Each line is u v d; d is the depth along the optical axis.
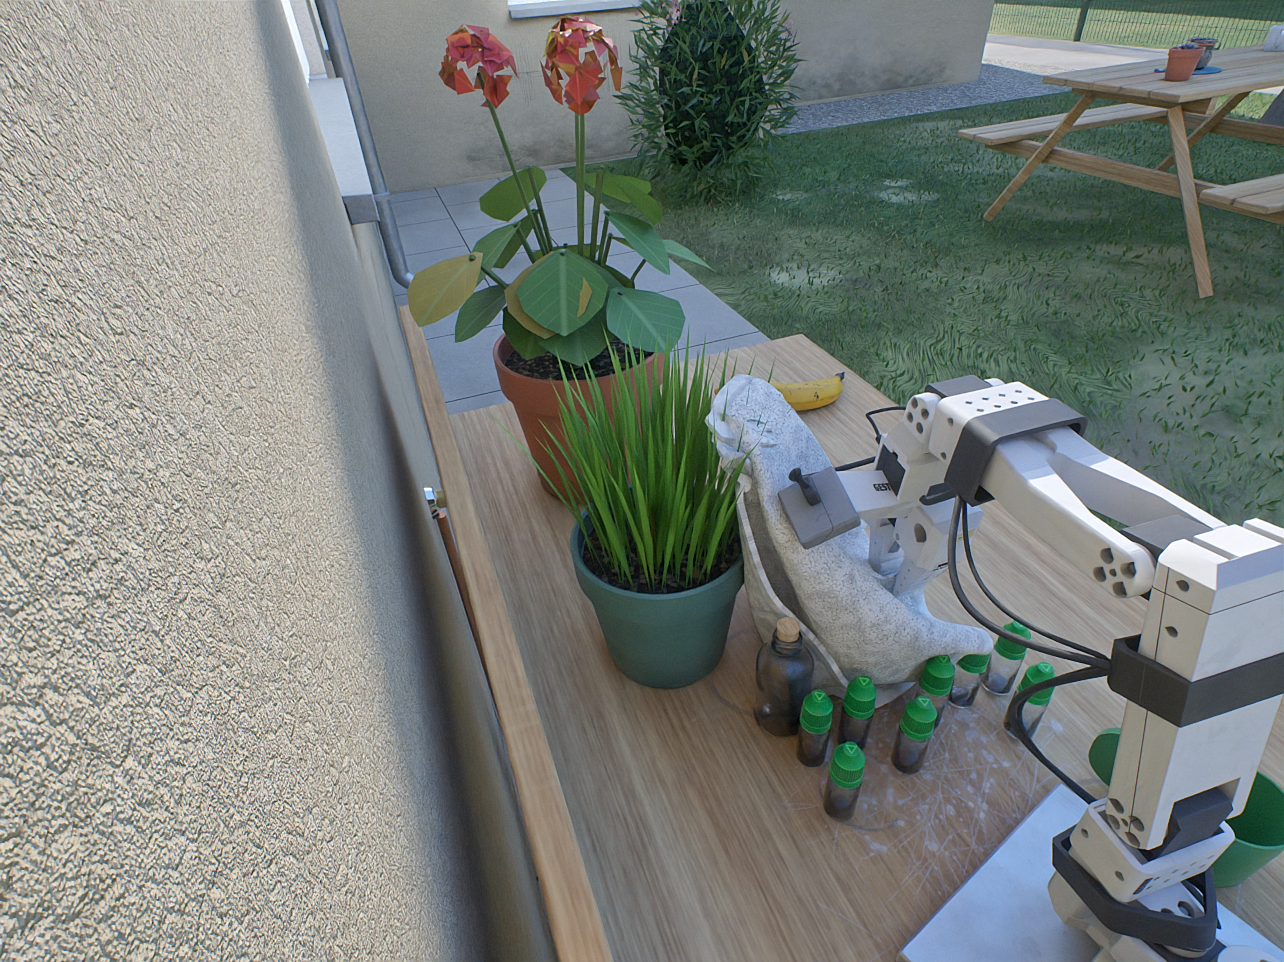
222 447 0.172
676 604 0.463
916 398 0.385
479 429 0.867
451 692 0.604
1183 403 2.319
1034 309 2.944
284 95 0.595
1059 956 0.378
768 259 3.544
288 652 0.179
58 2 0.146
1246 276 3.078
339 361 0.460
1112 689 0.289
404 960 0.208
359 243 1.243
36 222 0.111
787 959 0.398
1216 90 2.662
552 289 0.582
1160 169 3.925
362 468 0.426
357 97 2.792
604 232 0.617
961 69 7.160
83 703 0.089
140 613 0.109
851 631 0.440
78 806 0.082
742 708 0.530
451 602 0.992
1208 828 0.306
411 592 0.507
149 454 0.129
